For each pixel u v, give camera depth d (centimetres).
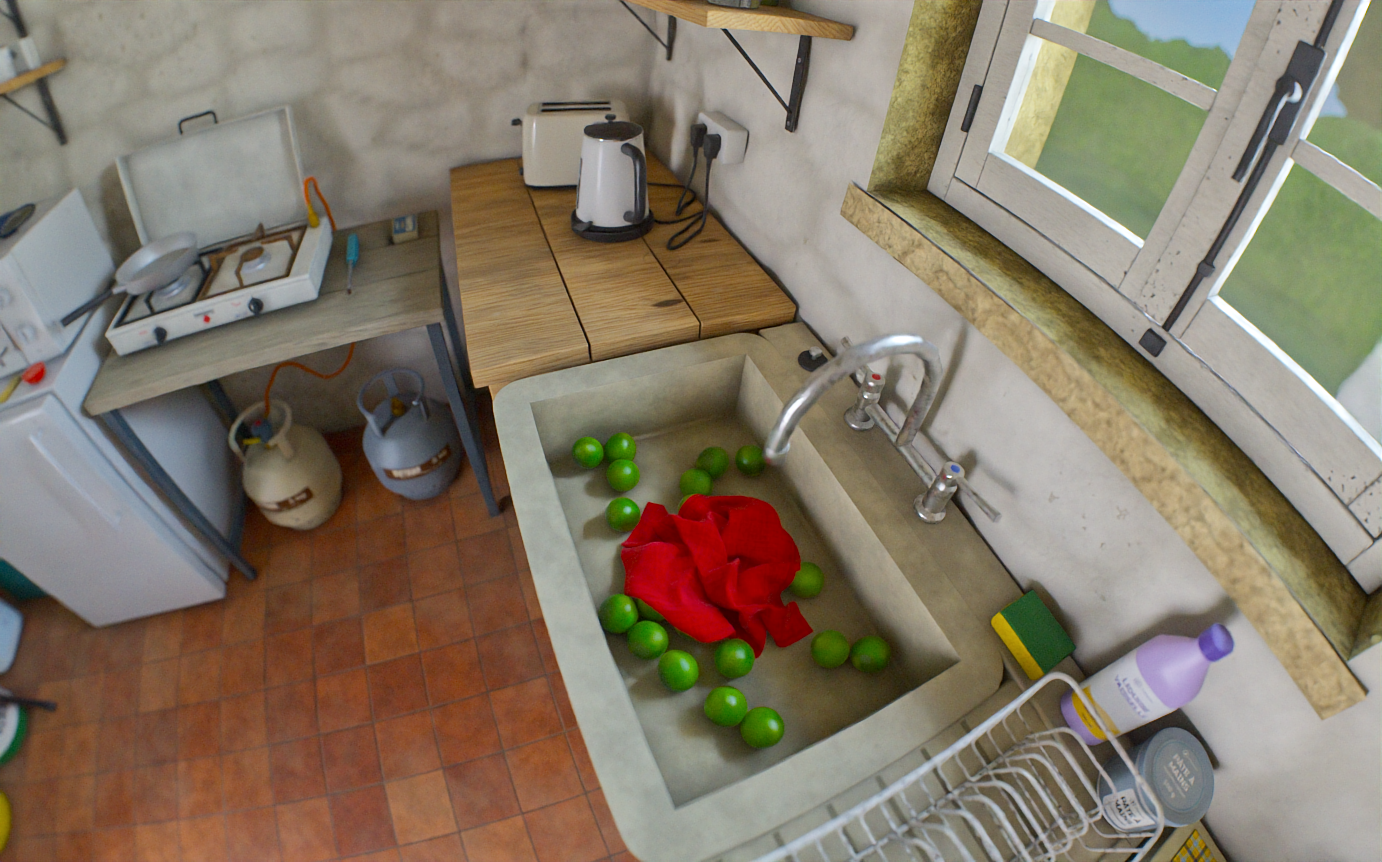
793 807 44.3
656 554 71.8
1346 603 31.4
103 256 83.6
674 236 111.8
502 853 94.4
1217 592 40.5
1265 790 34.1
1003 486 65.7
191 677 101.5
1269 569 34.3
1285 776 32.2
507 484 167.2
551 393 79.3
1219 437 46.0
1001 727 51.5
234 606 119.5
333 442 167.6
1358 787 24.8
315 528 143.6
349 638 122.7
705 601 71.3
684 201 126.4
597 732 47.5
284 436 124.4
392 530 148.7
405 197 133.3
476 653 127.8
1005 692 54.5
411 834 92.7
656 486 86.3
